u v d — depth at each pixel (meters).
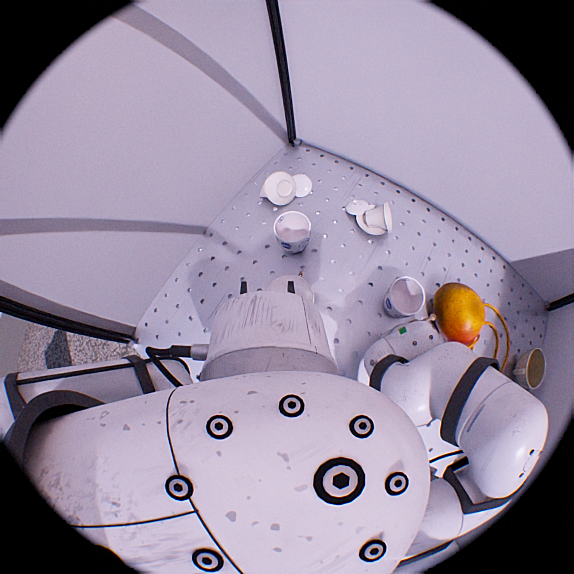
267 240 0.588
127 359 0.207
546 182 0.220
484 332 0.443
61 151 0.192
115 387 0.176
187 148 0.408
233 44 0.291
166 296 0.591
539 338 0.393
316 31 0.289
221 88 0.363
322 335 0.137
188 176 0.460
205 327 0.540
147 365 0.212
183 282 0.583
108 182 0.303
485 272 0.487
